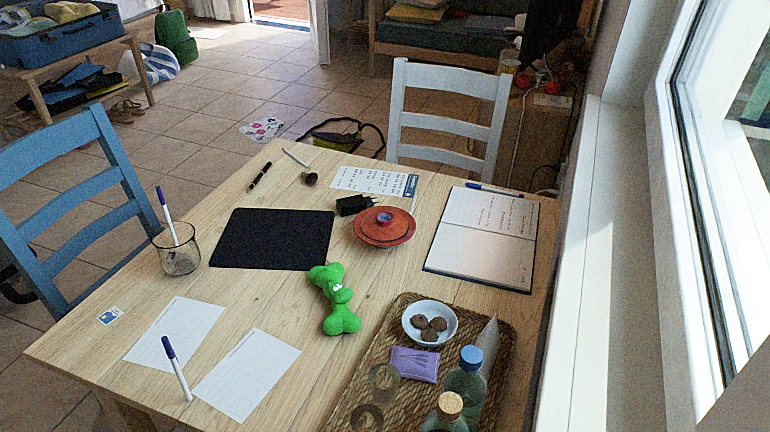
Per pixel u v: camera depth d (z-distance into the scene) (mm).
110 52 3466
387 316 841
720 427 180
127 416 956
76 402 1547
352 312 847
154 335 838
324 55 3790
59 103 2823
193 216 1101
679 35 886
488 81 1479
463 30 3259
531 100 1926
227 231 1056
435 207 1141
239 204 1139
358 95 3414
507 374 755
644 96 1008
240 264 975
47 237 2172
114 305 890
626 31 1002
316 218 1096
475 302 909
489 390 758
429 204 1150
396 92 1590
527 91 1971
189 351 813
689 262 535
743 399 169
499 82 1459
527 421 882
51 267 1200
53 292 1205
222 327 854
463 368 617
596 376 534
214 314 876
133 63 3364
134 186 1389
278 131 2981
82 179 2538
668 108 852
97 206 2357
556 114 1838
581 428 487
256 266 971
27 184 2495
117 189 2472
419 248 1027
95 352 809
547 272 975
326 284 884
